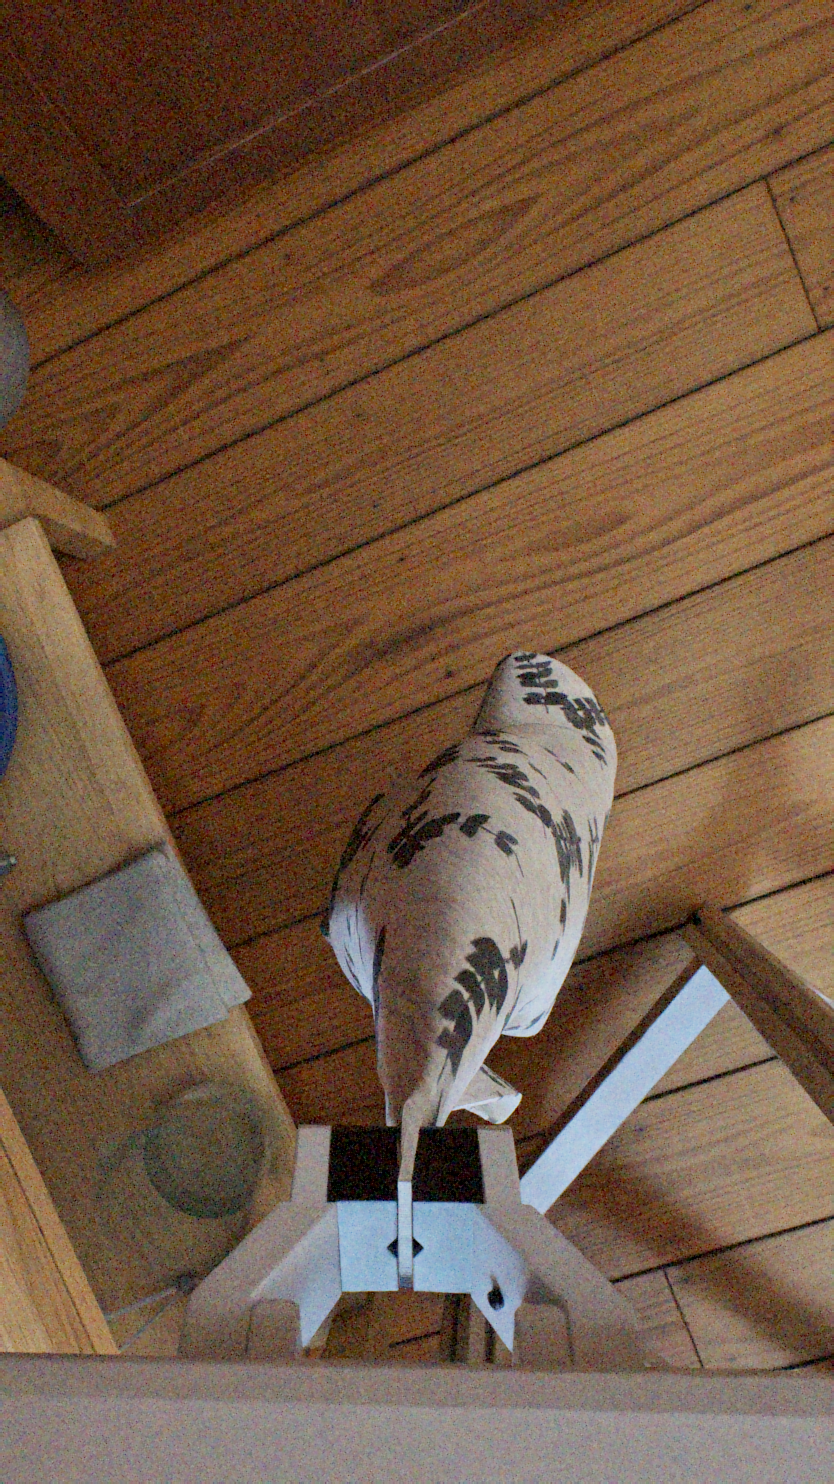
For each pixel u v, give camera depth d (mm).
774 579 984
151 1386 115
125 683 1104
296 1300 144
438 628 1042
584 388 988
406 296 1002
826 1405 109
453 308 997
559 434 997
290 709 1079
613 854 1046
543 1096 1094
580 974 1069
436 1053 180
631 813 1037
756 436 969
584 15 943
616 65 944
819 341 949
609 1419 108
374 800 550
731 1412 108
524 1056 1091
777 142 932
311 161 999
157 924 904
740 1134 1065
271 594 1065
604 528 1003
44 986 953
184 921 895
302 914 1109
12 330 1026
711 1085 1063
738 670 1001
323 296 1015
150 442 1063
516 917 258
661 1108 1075
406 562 1038
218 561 1069
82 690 906
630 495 995
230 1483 105
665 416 980
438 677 1049
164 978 912
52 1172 979
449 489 1021
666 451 984
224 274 1027
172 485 1066
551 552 1014
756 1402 109
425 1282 155
